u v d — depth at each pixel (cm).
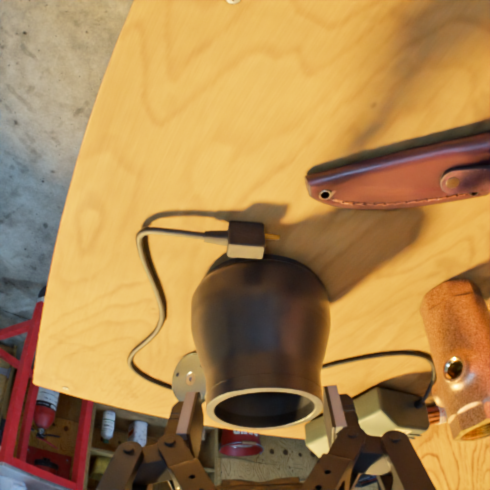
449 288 31.2
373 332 36.8
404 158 22.2
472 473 47.7
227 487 15.1
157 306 33.0
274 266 27.5
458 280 31.5
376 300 33.3
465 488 47.5
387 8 17.1
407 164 22.2
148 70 19.3
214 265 29.7
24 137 120.8
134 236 27.4
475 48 18.2
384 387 45.8
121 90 20.0
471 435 27.0
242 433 258.3
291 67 19.5
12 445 125.2
